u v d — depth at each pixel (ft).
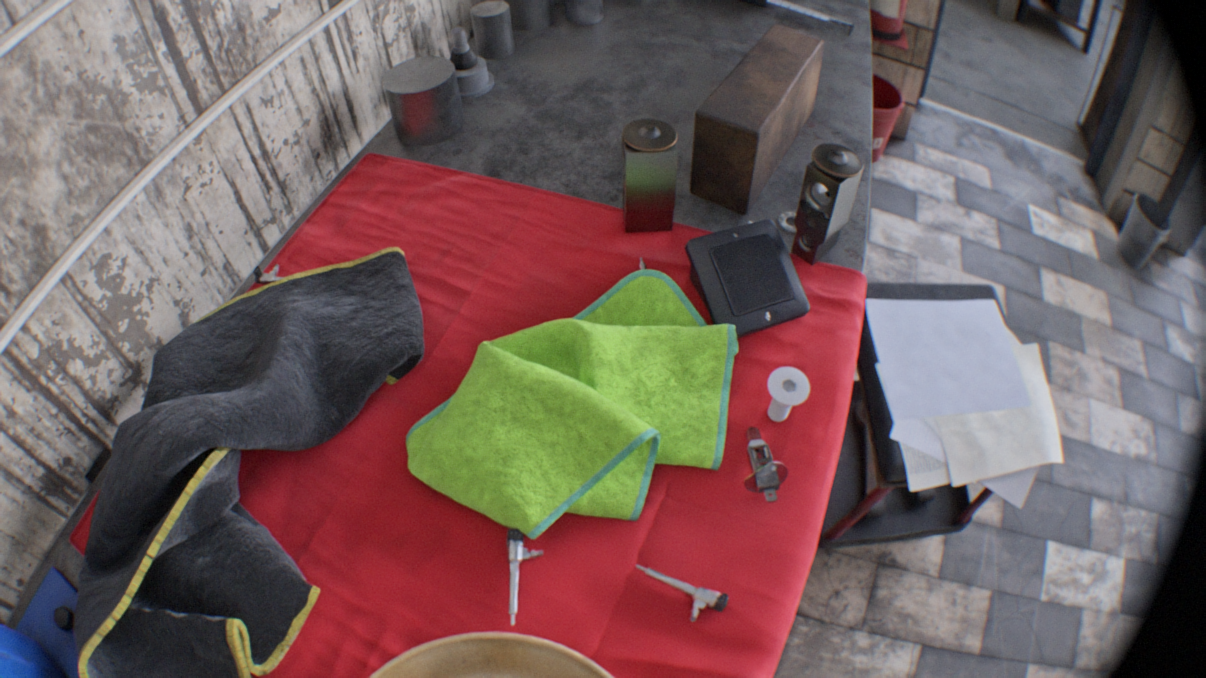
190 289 1.491
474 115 1.868
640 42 2.052
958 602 3.049
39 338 1.102
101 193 1.173
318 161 1.807
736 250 1.272
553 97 1.881
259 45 1.458
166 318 1.439
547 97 1.884
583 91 1.885
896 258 4.931
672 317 1.271
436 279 1.463
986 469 2.321
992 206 5.165
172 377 1.279
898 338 2.864
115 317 1.290
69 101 1.028
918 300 2.991
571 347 1.213
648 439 1.081
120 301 1.294
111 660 0.882
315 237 1.611
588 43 2.079
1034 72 6.749
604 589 0.980
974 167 5.552
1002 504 3.380
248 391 1.138
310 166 1.782
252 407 1.093
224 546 1.029
